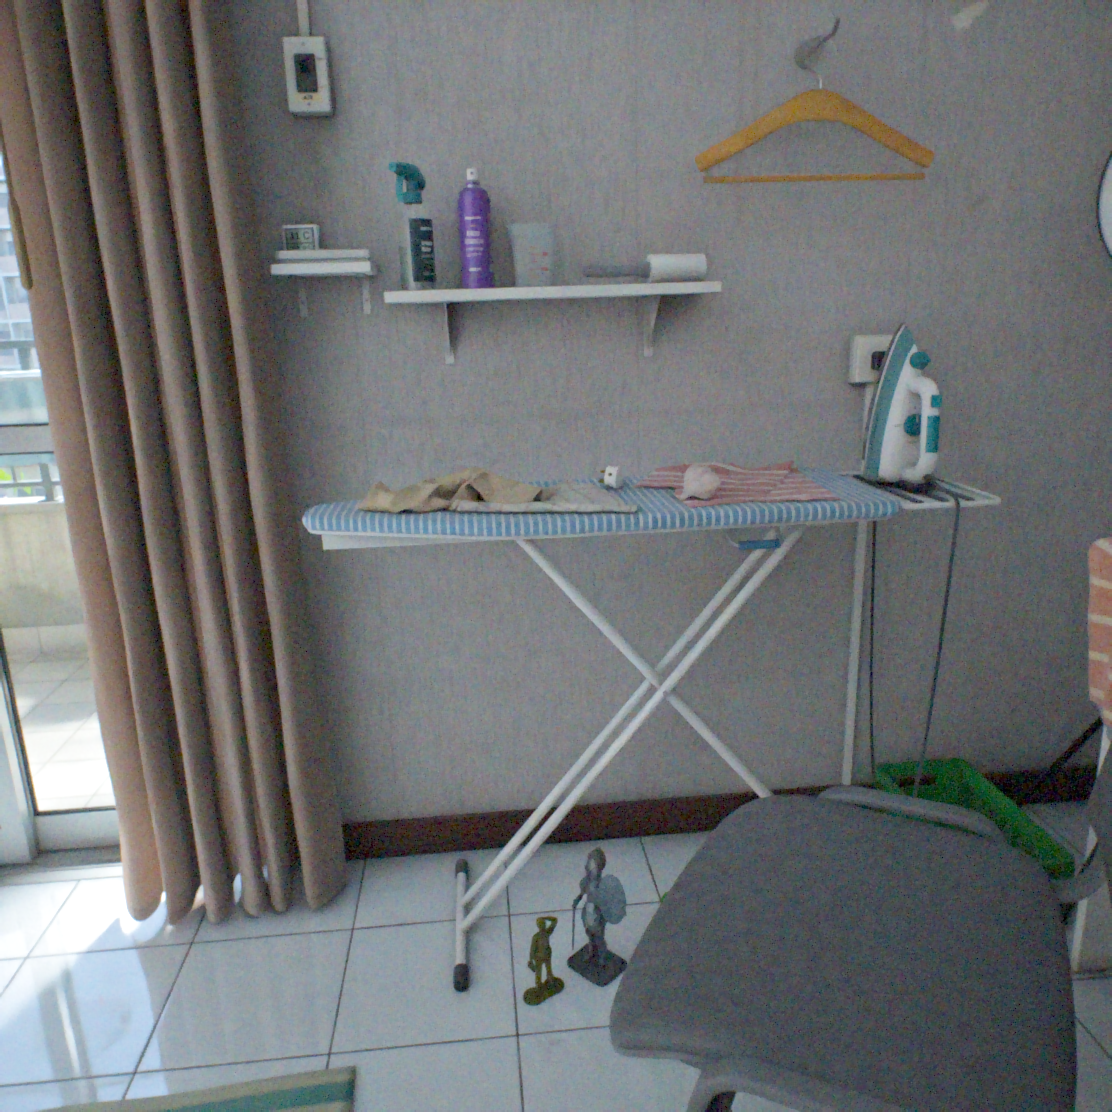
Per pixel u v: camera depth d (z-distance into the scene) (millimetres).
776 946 942
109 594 1578
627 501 1451
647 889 1788
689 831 1973
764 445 1776
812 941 947
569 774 1675
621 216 1638
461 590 1796
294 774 1653
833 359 1744
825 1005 847
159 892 1754
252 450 1490
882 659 1924
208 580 1531
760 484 1536
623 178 1621
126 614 1530
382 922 1717
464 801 1919
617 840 1957
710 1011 838
